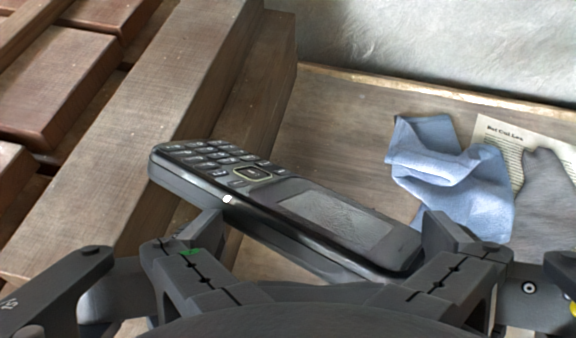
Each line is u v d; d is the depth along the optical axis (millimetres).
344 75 579
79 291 94
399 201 460
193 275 84
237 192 153
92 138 268
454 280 80
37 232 226
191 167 164
